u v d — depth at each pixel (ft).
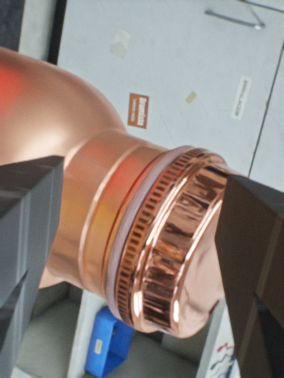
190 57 6.023
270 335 0.242
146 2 6.098
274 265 0.235
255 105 5.844
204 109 6.076
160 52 6.148
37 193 0.242
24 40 6.608
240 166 6.040
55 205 0.290
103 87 6.513
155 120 6.332
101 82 6.510
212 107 6.035
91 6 6.370
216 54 5.903
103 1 6.299
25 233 0.233
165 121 6.286
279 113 5.761
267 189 0.272
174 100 6.194
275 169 5.893
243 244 0.270
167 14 6.030
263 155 5.915
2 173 0.244
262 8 5.620
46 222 0.274
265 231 0.246
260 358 0.243
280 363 0.234
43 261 0.284
